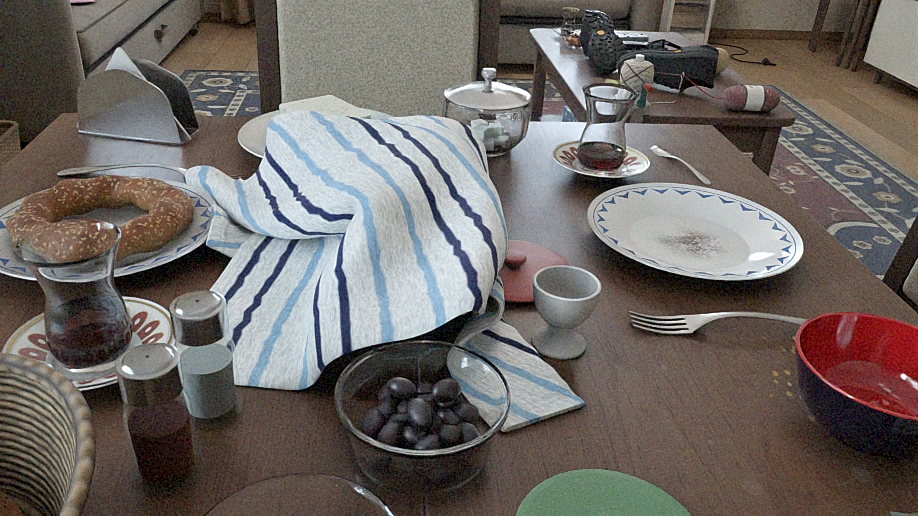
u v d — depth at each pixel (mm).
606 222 739
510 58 3909
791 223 793
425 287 531
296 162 708
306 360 533
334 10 1214
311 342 528
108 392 513
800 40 4975
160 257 638
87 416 380
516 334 585
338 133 699
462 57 1265
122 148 881
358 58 1245
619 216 762
